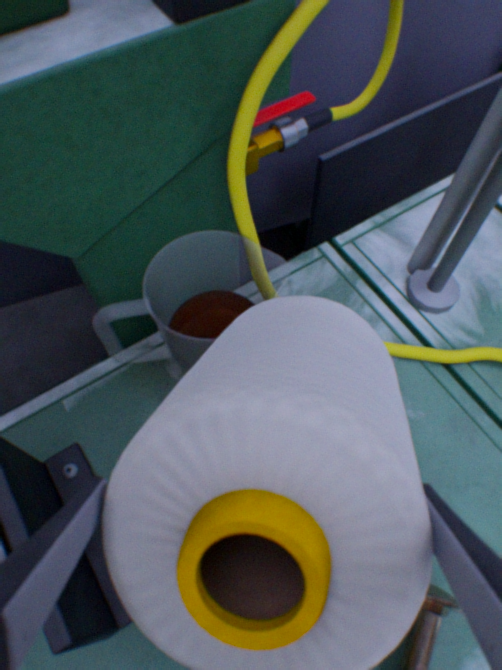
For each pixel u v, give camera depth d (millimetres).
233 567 139
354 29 620
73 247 323
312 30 600
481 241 501
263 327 183
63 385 418
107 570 341
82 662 320
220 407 113
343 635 118
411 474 115
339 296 466
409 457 126
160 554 122
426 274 465
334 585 116
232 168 314
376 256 490
